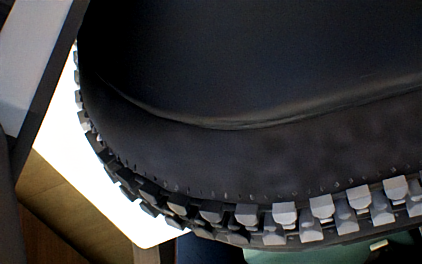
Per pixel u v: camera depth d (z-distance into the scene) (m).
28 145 0.087
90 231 1.577
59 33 0.091
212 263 1.416
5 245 0.072
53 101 0.304
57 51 0.089
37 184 1.469
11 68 0.086
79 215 1.541
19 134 0.086
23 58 0.087
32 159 1.425
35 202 1.501
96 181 0.336
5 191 0.075
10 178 0.077
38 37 0.090
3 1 0.097
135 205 0.349
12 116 0.084
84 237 1.587
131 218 0.355
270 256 1.273
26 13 0.091
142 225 0.359
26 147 0.087
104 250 1.622
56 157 0.324
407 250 1.307
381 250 1.282
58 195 1.496
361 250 1.292
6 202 0.075
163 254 1.287
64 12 0.093
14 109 0.083
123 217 0.353
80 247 1.606
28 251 1.379
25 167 1.436
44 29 0.091
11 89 0.084
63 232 1.569
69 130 0.315
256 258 1.272
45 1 0.093
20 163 0.088
